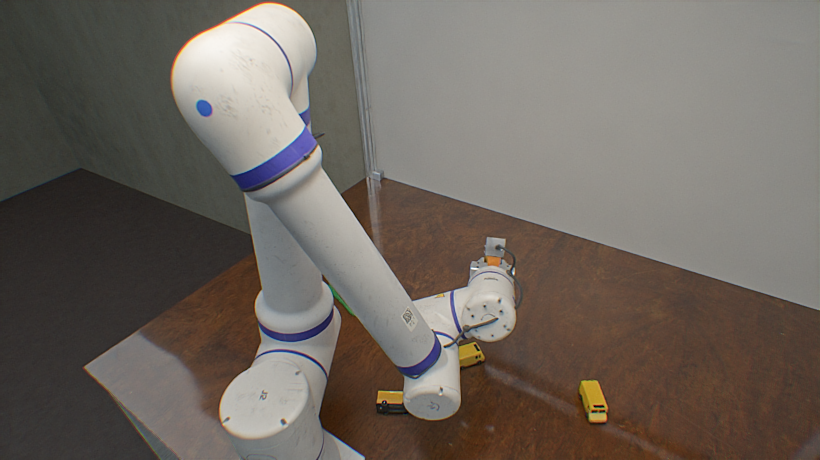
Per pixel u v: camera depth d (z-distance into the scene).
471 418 1.063
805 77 1.045
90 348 2.289
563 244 1.588
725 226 1.319
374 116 1.879
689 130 1.241
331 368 1.196
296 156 0.523
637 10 1.164
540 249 1.571
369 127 1.892
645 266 1.476
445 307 0.863
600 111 1.351
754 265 1.329
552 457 0.981
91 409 2.000
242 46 0.486
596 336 1.248
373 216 1.782
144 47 2.523
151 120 2.912
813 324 1.250
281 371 0.832
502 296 0.822
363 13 1.645
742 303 1.326
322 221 0.574
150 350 1.271
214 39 0.477
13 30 3.243
